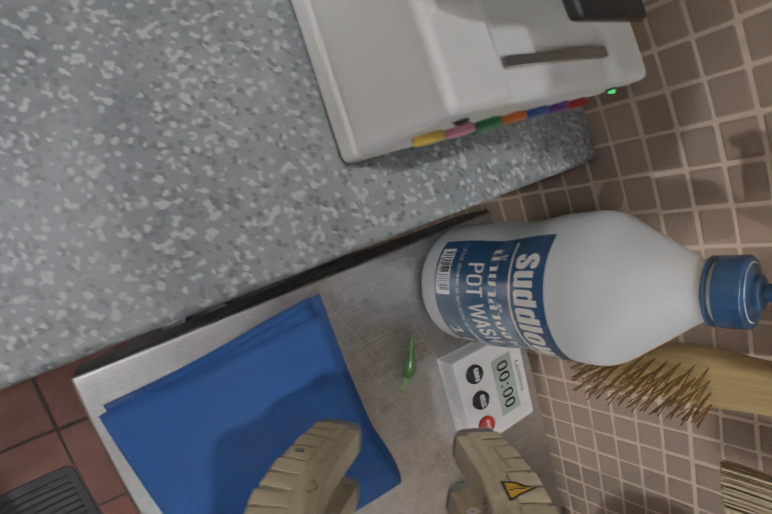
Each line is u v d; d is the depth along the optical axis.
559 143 0.273
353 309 0.316
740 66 0.196
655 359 0.251
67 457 0.857
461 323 0.306
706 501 0.289
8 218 0.142
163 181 0.170
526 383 0.364
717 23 0.197
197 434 0.258
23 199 0.145
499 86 0.138
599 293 0.210
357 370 0.316
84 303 0.155
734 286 0.167
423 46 0.129
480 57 0.135
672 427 0.302
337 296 0.311
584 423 0.385
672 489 0.315
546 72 0.154
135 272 0.165
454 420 0.351
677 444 0.301
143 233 0.166
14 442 0.808
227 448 0.268
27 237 0.146
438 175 0.230
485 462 0.177
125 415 0.240
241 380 0.272
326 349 0.299
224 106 0.182
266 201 0.190
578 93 0.172
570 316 0.221
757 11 0.181
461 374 0.333
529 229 0.268
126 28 0.162
